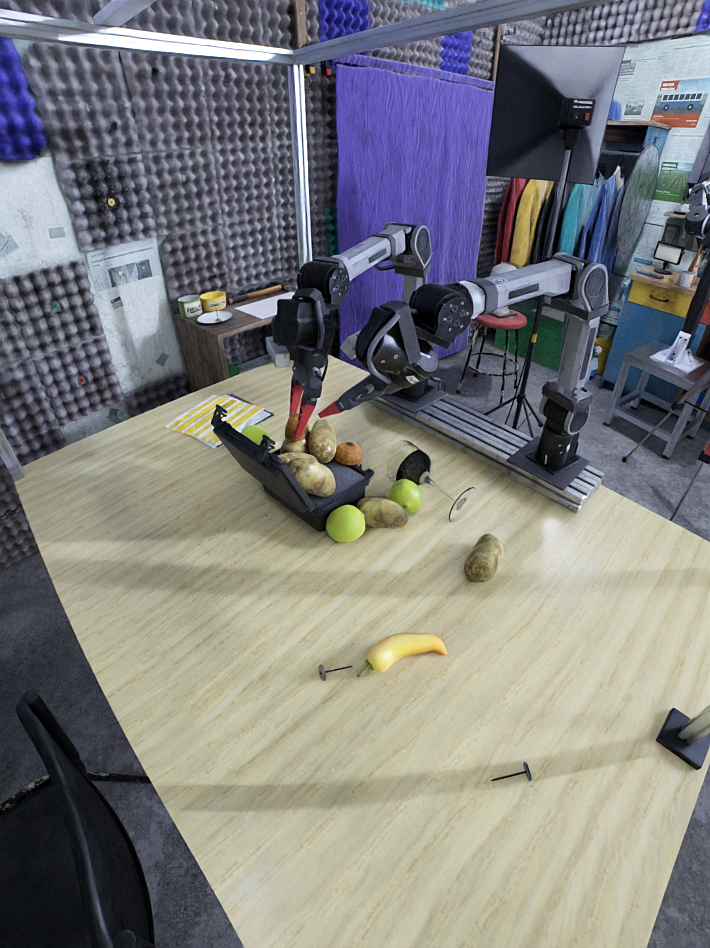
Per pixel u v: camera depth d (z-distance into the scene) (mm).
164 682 618
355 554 818
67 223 1380
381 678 631
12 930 594
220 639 679
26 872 645
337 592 752
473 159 2458
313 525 857
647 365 2220
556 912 404
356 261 752
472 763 531
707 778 1107
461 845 457
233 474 999
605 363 3052
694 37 2034
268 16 1439
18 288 1348
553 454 910
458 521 880
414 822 478
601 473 929
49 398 1616
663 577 755
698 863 962
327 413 737
